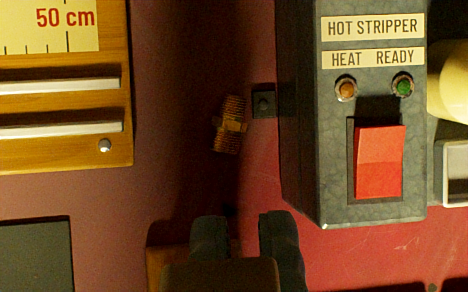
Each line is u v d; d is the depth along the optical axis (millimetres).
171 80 424
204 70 427
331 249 457
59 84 391
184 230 437
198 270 210
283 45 414
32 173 415
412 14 368
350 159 371
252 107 433
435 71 381
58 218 421
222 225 299
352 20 362
